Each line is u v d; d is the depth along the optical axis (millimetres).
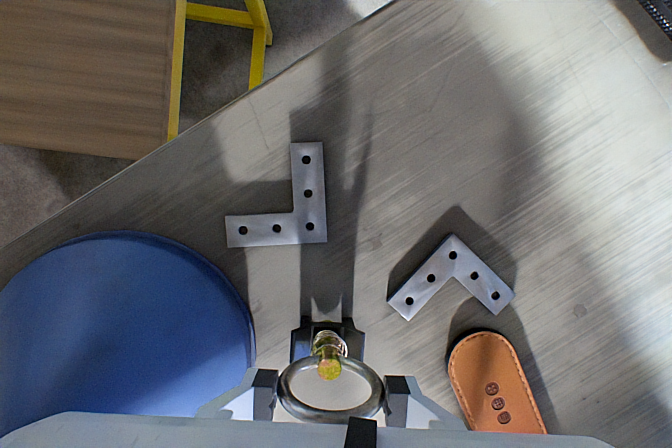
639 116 214
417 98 203
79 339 154
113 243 186
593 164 215
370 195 208
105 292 169
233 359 194
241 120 198
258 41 815
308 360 175
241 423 113
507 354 222
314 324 202
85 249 183
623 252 224
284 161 202
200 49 933
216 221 204
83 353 151
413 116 204
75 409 141
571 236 220
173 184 199
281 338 215
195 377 177
